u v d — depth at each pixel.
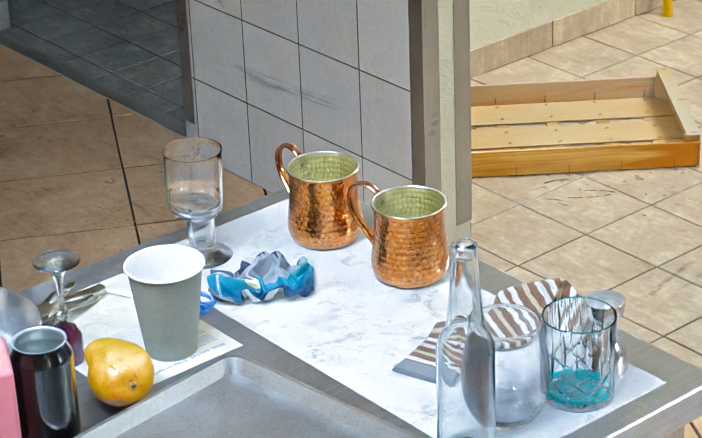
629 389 2.219
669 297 4.191
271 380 2.242
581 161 4.710
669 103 5.032
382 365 2.283
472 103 5.063
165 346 2.295
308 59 4.411
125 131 5.026
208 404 2.221
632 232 4.452
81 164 4.866
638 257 4.351
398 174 4.292
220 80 4.706
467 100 4.228
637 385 2.226
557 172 4.720
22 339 2.150
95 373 2.196
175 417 2.200
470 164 4.297
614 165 4.719
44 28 5.662
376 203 2.443
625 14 5.546
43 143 4.981
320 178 2.575
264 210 2.636
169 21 5.673
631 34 5.464
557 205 4.581
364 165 4.376
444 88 4.174
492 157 4.696
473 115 5.018
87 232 4.549
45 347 2.169
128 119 5.090
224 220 2.617
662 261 4.330
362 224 2.487
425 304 2.402
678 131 4.891
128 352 2.209
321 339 2.339
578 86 5.055
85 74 5.352
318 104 4.436
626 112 5.000
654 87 5.066
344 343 2.329
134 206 4.656
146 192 4.719
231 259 2.520
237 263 2.510
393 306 2.401
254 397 2.230
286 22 4.431
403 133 4.234
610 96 5.071
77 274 2.502
